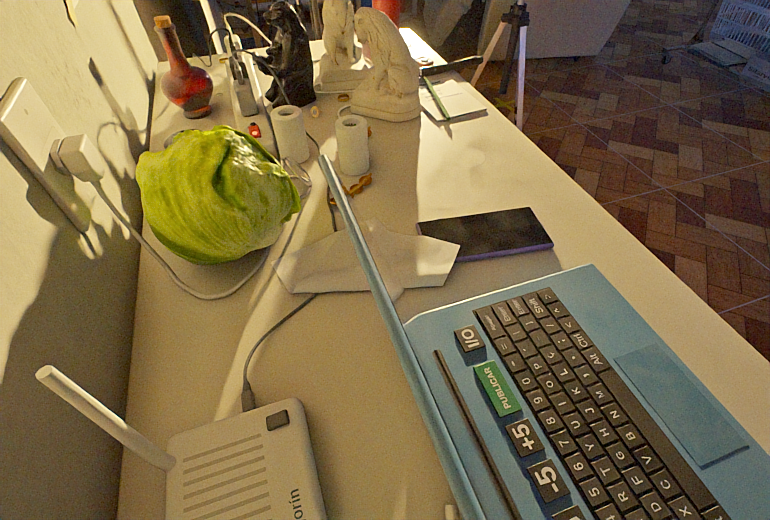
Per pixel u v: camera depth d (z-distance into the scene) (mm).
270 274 473
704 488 304
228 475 306
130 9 822
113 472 342
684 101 2259
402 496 318
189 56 1503
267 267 480
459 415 247
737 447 324
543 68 2570
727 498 301
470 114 714
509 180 586
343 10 684
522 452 322
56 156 361
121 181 531
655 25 3044
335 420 358
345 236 509
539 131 2070
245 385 364
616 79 2452
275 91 737
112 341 399
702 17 3145
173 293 456
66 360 321
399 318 168
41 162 344
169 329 424
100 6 639
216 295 446
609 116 2161
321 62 788
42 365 292
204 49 2156
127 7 802
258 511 290
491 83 2439
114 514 328
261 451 317
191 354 404
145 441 279
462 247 485
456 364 377
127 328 437
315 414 362
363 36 641
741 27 2898
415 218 534
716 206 1666
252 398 356
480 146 646
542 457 322
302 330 421
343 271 463
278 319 431
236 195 393
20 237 306
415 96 673
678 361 376
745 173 1812
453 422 176
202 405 369
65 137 376
